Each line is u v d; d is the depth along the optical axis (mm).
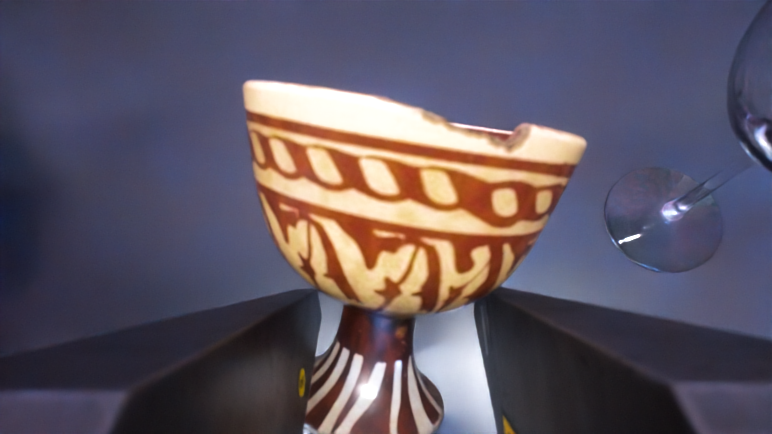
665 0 343
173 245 311
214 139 334
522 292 107
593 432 52
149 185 326
